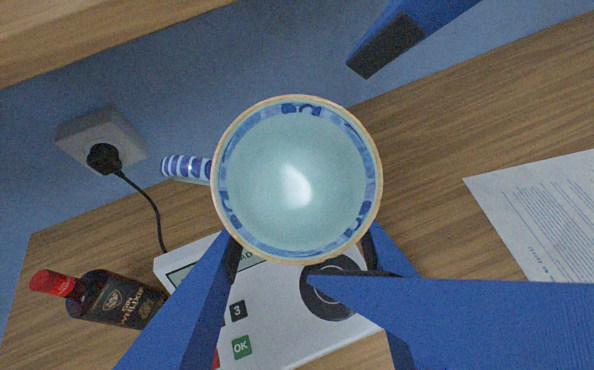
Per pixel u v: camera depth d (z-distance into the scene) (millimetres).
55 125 387
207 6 143
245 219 132
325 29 414
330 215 163
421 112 507
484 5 479
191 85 410
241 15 360
